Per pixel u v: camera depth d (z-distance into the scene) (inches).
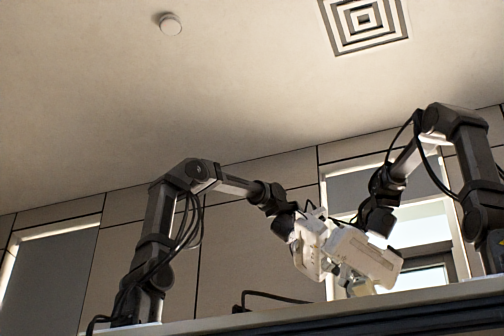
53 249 154.69
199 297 127.48
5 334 142.37
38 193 157.49
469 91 130.93
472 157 42.79
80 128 140.66
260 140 142.49
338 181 138.29
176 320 125.84
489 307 34.31
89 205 155.48
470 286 34.65
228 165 148.28
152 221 48.03
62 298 143.56
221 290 126.79
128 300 42.28
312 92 131.84
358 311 35.85
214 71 128.19
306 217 56.34
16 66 128.09
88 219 155.12
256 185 59.43
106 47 124.23
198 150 145.21
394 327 34.87
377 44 122.46
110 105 135.46
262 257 128.54
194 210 48.25
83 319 133.76
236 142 143.08
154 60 126.39
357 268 55.62
